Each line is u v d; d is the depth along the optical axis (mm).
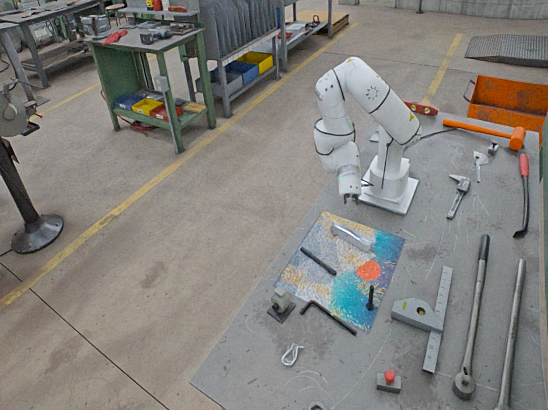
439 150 1468
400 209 1200
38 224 2667
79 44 6083
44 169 3488
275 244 2462
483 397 741
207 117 3793
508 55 4580
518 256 1018
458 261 1027
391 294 964
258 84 4682
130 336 2011
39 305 2216
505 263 1004
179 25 3387
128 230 2699
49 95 5063
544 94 3185
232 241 2519
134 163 3426
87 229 2745
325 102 1051
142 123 4072
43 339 2025
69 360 1915
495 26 5906
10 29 7239
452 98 3934
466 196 1239
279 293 918
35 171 3475
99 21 3409
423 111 1701
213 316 2070
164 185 3108
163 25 3606
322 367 829
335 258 1073
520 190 1237
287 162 3229
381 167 1220
